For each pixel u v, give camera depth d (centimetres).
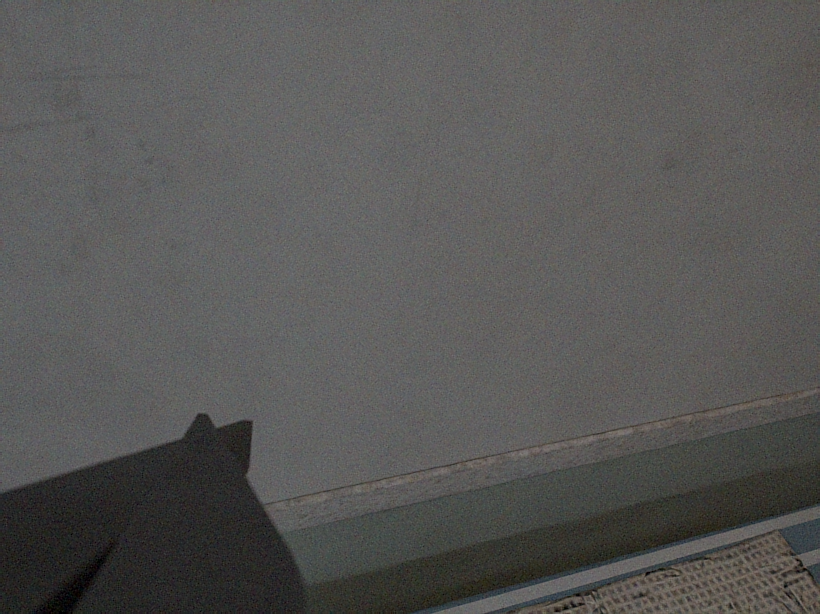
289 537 49.5
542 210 34.9
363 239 32.6
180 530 7.5
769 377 55.6
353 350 37.8
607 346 45.3
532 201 34.3
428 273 35.5
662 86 31.8
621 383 49.1
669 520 71.0
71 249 28.2
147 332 32.4
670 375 50.5
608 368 47.2
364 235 32.4
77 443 36.1
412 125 29.1
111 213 27.6
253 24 24.3
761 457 66.9
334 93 27.0
